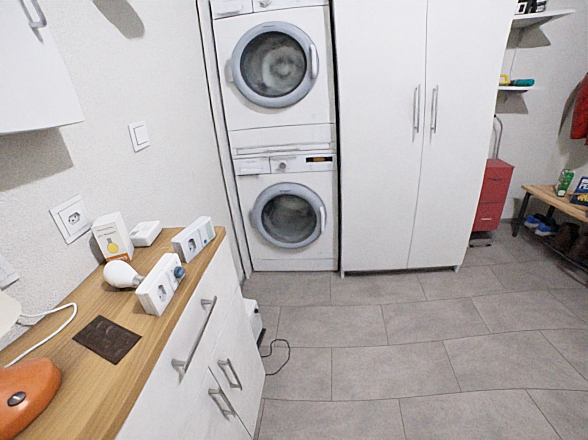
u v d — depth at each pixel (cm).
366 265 165.6
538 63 151.7
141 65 73.0
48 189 45.1
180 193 102.6
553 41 145.1
